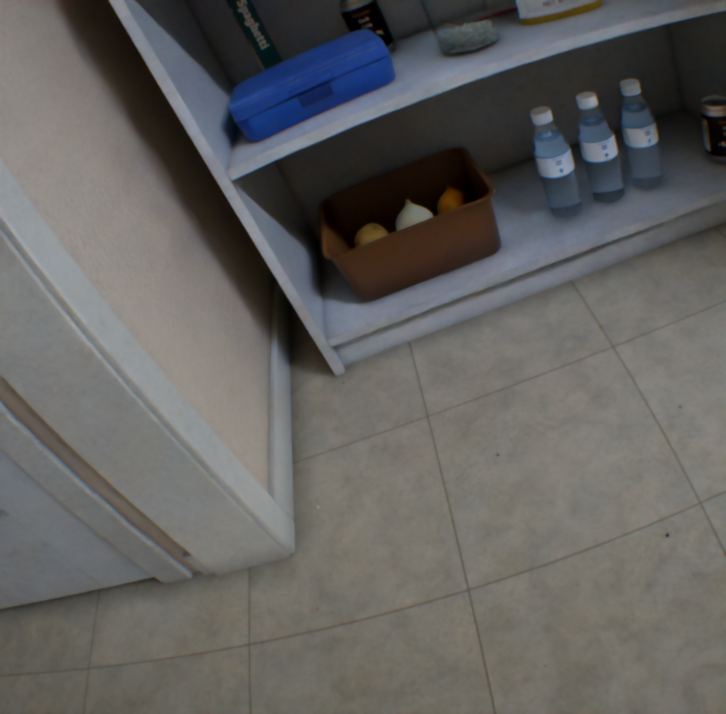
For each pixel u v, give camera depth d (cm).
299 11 97.9
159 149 92.8
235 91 87.2
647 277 94.4
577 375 86.7
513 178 117.8
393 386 101.0
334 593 77.1
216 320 92.2
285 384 109.0
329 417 101.8
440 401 94.4
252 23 89.4
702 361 78.2
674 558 61.1
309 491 91.9
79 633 87.6
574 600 63.2
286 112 83.0
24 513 77.0
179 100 74.3
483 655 63.0
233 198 84.8
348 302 108.9
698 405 73.7
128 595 90.1
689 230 96.2
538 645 61.2
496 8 97.7
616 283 96.5
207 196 108.3
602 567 64.6
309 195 123.2
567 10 79.5
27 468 69.1
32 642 89.6
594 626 59.9
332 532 84.6
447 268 102.5
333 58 79.1
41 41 63.6
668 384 78.3
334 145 116.4
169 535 78.8
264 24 98.9
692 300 86.7
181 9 89.5
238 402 88.9
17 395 62.7
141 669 78.4
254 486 80.2
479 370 95.7
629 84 86.1
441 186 114.8
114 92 82.0
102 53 81.4
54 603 94.8
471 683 61.0
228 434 81.6
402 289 104.8
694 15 69.2
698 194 91.5
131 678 77.8
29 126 57.1
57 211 58.7
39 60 62.2
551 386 87.3
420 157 119.6
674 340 83.1
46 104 61.7
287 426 101.7
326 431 99.8
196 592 85.7
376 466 90.3
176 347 76.1
